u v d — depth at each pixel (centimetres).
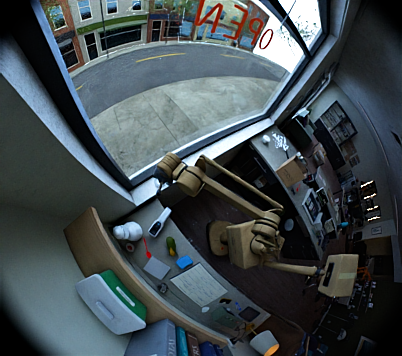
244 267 69.7
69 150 15.4
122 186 63.9
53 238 12.7
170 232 78.7
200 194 186.8
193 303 56.8
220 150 103.1
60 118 11.5
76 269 14.9
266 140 124.4
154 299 21.8
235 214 186.1
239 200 43.1
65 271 9.9
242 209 45.2
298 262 167.6
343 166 313.3
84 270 17.1
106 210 50.8
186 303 55.8
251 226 82.7
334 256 21.0
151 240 73.2
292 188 116.7
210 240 140.5
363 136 164.7
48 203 14.1
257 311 54.0
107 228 61.6
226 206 188.1
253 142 126.3
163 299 49.7
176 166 45.3
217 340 14.2
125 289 19.3
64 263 11.6
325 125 311.4
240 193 201.1
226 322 41.3
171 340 8.8
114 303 11.3
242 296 64.5
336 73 104.6
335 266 17.0
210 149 101.4
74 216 29.9
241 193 201.1
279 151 132.6
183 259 70.5
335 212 100.7
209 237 142.6
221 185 45.3
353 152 236.8
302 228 113.1
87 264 18.9
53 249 10.4
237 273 148.0
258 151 124.5
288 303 117.8
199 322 43.5
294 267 43.2
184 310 50.8
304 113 256.4
